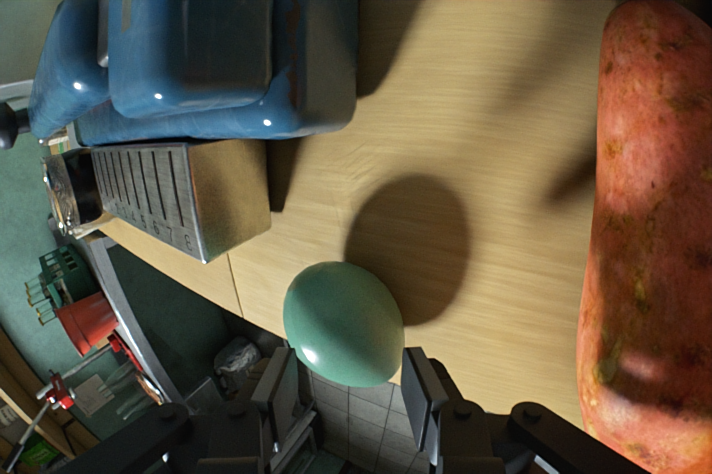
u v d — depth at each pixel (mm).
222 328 1757
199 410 879
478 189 112
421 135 115
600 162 62
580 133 81
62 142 434
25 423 567
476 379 152
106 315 593
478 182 111
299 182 157
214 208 127
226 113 83
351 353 114
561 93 79
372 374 122
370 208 142
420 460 1740
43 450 548
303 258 180
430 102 107
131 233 344
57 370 761
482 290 129
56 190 182
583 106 76
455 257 130
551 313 114
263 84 63
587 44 65
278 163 159
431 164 118
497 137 99
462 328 143
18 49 143
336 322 113
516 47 80
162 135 112
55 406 511
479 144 104
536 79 82
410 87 108
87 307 556
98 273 539
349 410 1834
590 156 82
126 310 623
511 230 111
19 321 614
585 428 75
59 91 52
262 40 56
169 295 1342
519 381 137
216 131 93
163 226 140
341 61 89
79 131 181
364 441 1971
